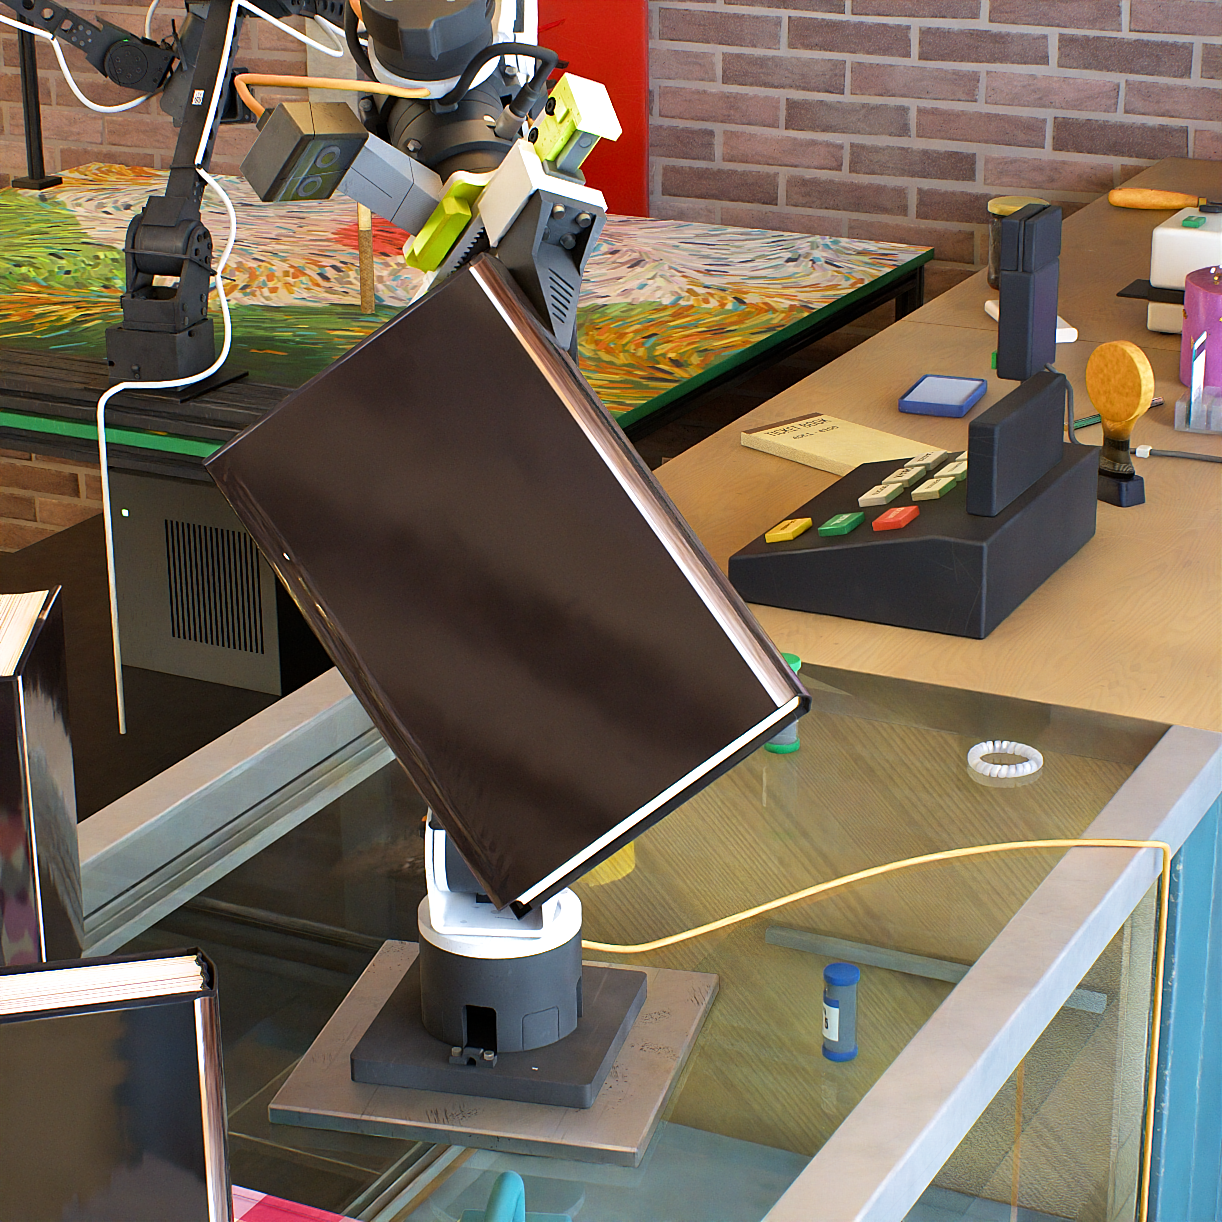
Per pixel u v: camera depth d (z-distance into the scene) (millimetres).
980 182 4390
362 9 1300
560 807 1187
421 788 1203
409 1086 1611
